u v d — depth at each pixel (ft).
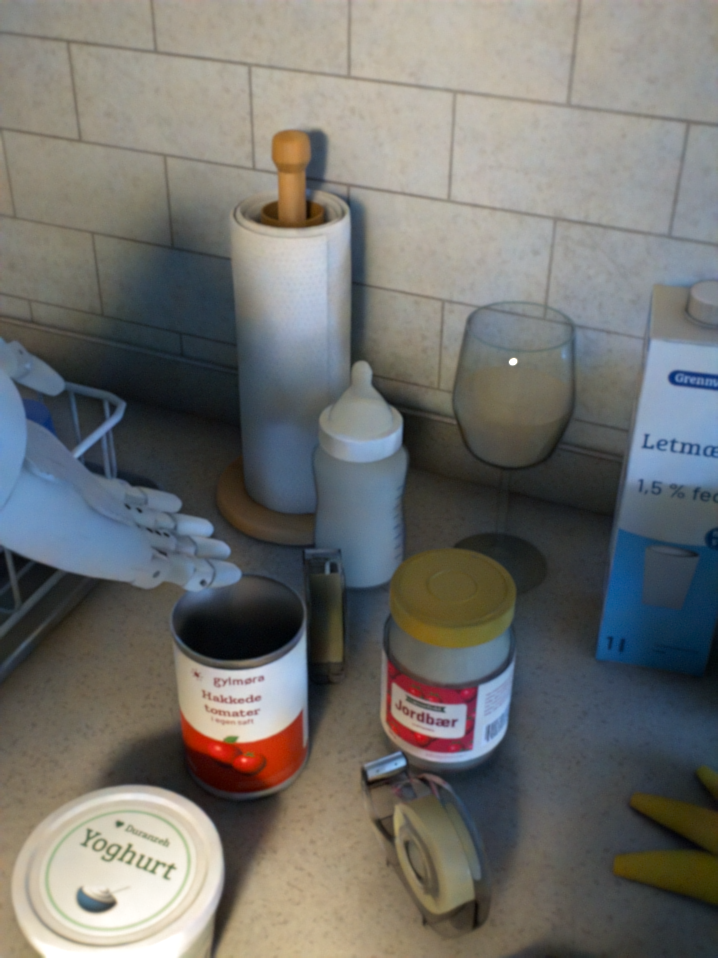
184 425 3.247
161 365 3.243
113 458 2.849
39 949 1.694
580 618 2.595
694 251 2.477
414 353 2.899
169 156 2.886
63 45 2.842
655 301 2.159
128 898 1.741
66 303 3.283
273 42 2.615
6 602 2.610
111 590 2.669
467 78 2.479
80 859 1.797
